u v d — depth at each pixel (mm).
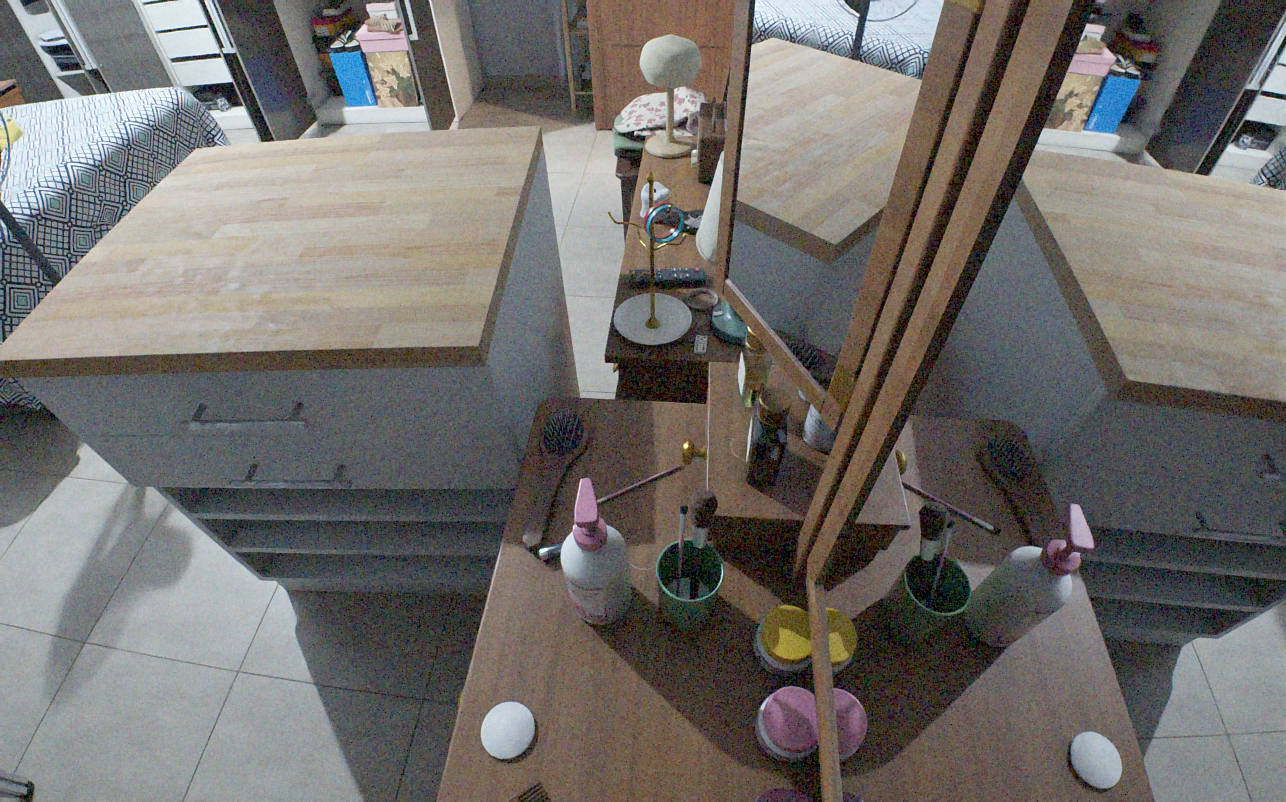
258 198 1000
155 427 875
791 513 651
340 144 1132
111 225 1965
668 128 1687
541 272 1161
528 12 3364
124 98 2207
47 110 2213
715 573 644
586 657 642
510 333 900
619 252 2442
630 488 783
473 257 856
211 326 769
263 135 3035
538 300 1128
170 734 1237
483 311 774
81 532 1588
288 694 1308
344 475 974
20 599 1442
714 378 788
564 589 695
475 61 3528
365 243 890
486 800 549
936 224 318
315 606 1453
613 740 586
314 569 1376
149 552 1549
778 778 559
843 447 485
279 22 2935
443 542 1251
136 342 753
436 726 1268
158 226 955
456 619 1433
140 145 2057
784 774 561
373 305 789
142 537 1580
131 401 827
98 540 1572
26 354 744
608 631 661
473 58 3492
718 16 2732
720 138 1491
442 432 884
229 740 1235
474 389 811
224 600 1460
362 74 3198
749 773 563
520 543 736
